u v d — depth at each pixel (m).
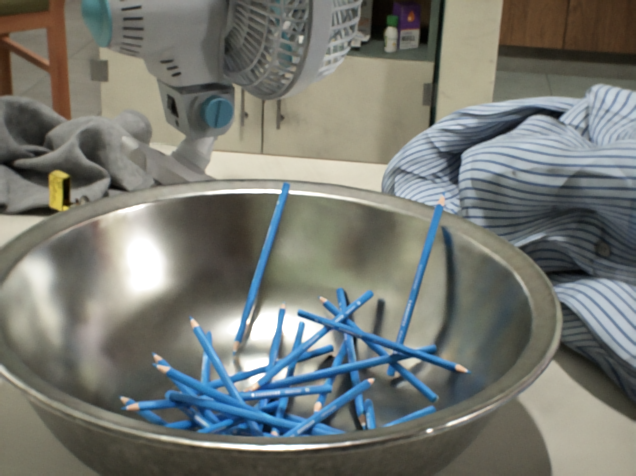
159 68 0.777
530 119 0.827
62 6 2.942
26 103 0.977
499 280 0.633
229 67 0.810
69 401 0.478
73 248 0.655
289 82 0.778
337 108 2.466
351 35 0.772
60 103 3.022
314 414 0.571
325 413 0.575
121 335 0.667
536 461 0.607
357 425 0.624
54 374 0.604
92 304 0.660
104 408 0.615
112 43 0.747
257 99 2.480
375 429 0.471
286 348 0.693
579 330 0.689
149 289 0.691
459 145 0.870
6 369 0.497
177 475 0.483
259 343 0.695
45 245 0.634
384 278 0.701
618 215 0.689
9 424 0.619
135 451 0.481
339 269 0.713
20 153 0.958
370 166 1.024
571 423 0.643
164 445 0.454
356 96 2.450
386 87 2.434
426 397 0.622
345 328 0.653
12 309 0.587
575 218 0.723
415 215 0.692
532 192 0.724
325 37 0.747
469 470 0.597
